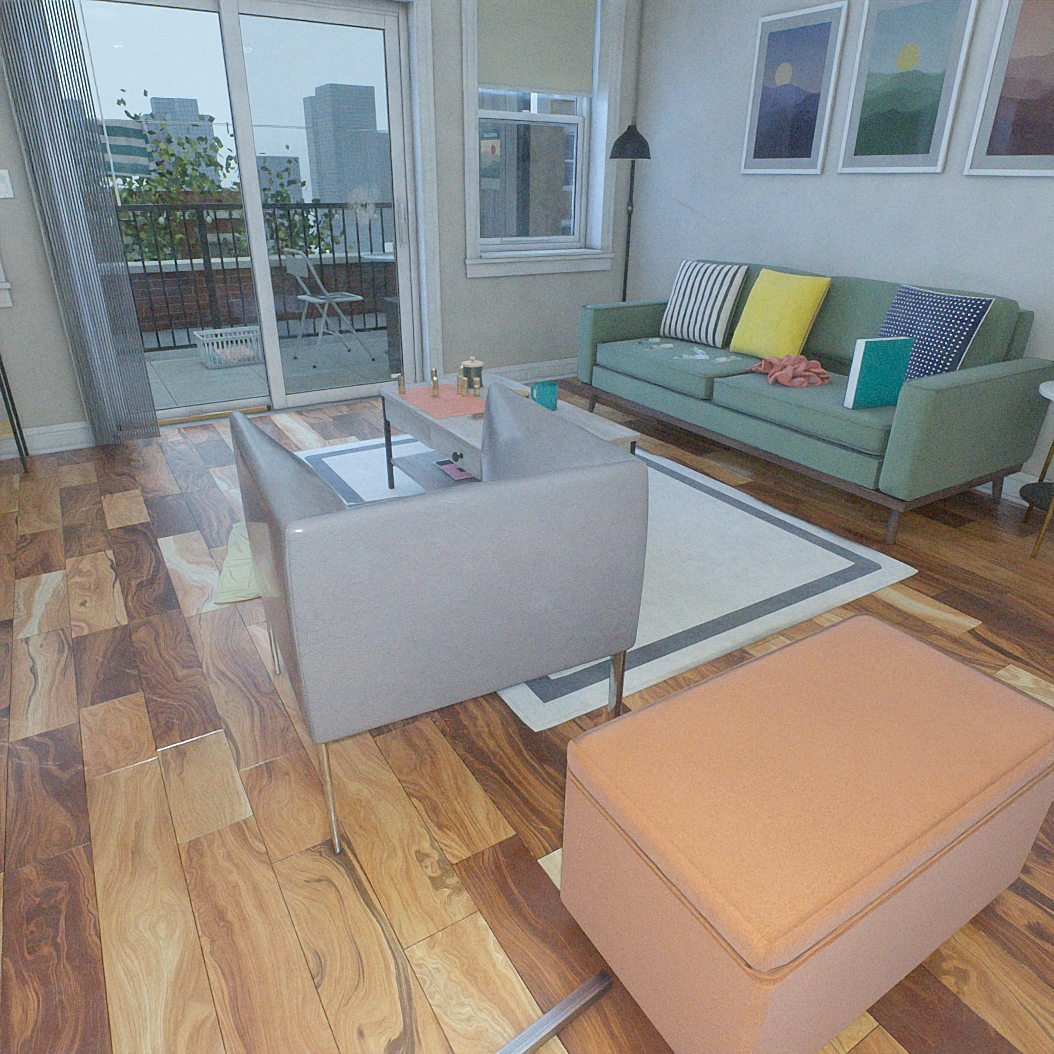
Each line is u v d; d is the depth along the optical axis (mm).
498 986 1194
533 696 1876
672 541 2704
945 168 3063
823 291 3267
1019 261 2902
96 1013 1142
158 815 1508
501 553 1297
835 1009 1010
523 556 1321
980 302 2684
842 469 2758
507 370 4733
